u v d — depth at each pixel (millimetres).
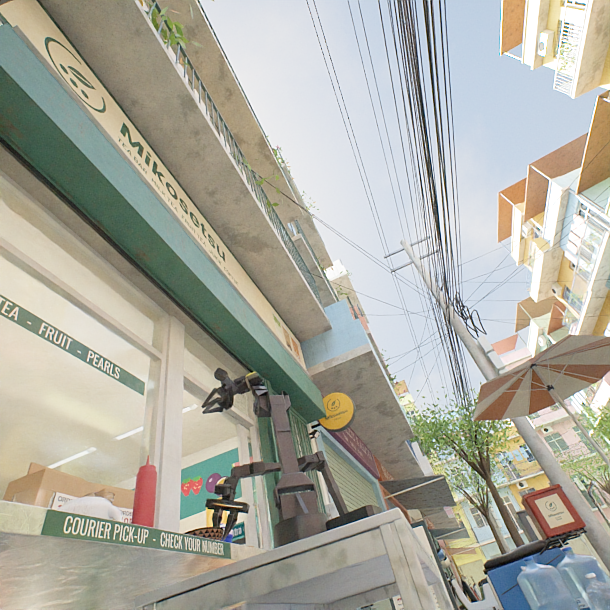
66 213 2111
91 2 2612
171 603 603
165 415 2257
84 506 813
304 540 596
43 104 1769
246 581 588
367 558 557
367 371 5793
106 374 1997
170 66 2961
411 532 686
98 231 2200
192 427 4716
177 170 3563
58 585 851
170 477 2064
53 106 1840
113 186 2065
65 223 2152
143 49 2849
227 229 4160
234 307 3128
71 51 2588
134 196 2246
